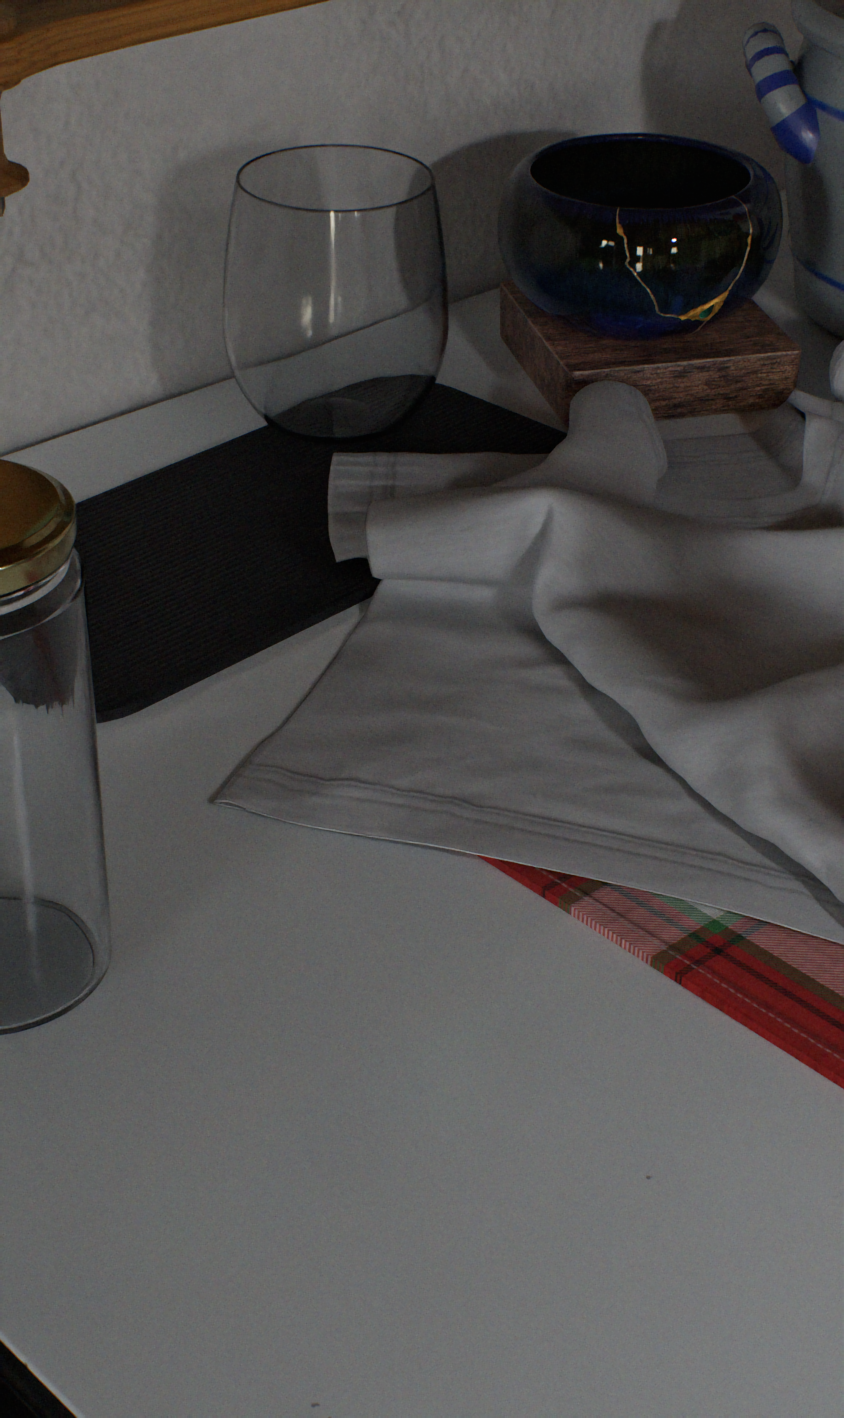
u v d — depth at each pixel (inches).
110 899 26.77
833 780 28.28
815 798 27.72
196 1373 20.82
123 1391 20.63
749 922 26.31
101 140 35.86
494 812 27.96
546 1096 23.99
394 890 26.97
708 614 32.05
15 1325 21.27
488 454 36.17
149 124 36.36
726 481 35.94
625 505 32.39
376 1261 22.00
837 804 27.84
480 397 38.59
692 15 43.85
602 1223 22.45
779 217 37.28
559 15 41.47
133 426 37.50
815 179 39.35
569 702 30.09
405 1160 23.16
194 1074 24.22
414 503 32.52
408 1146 23.34
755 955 25.80
